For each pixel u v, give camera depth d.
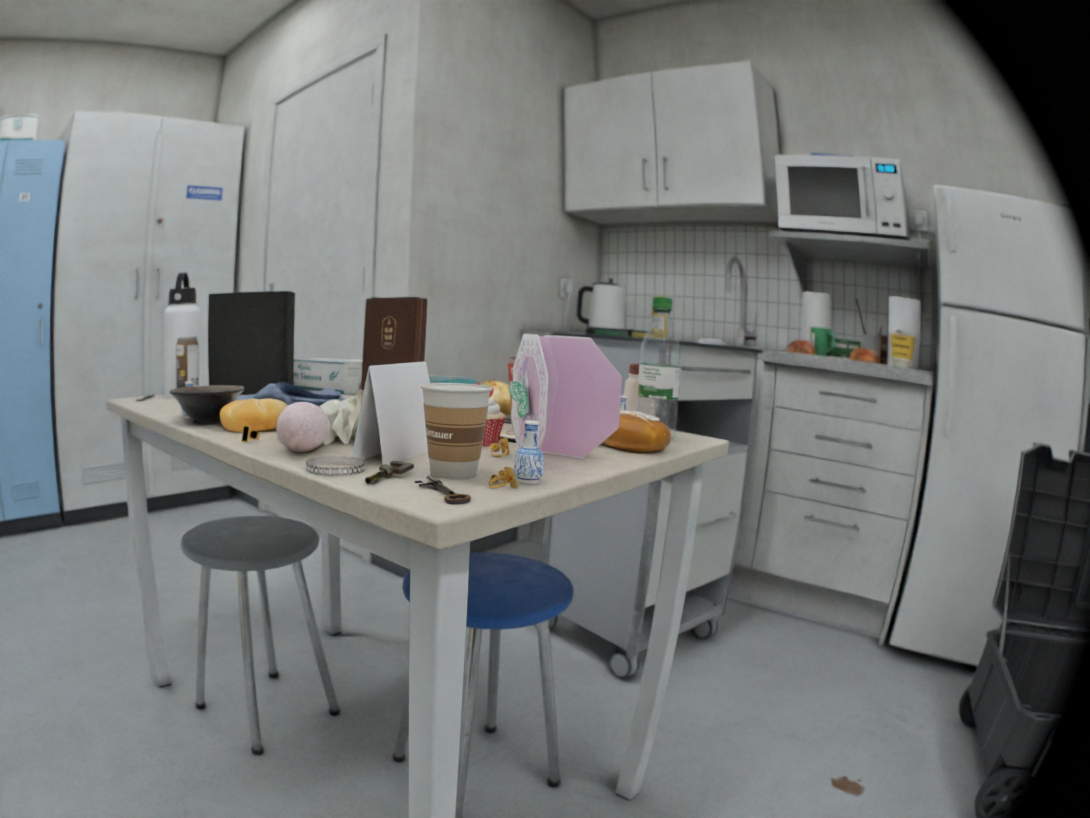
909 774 0.915
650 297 2.624
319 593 2.039
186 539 1.199
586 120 2.356
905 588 1.413
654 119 2.128
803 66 1.843
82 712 1.195
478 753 1.224
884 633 1.513
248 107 2.761
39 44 2.156
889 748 1.030
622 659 1.515
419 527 0.500
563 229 2.558
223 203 2.755
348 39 2.114
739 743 1.185
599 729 1.301
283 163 2.538
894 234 1.467
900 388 1.439
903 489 1.459
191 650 1.579
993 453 1.169
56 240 2.246
